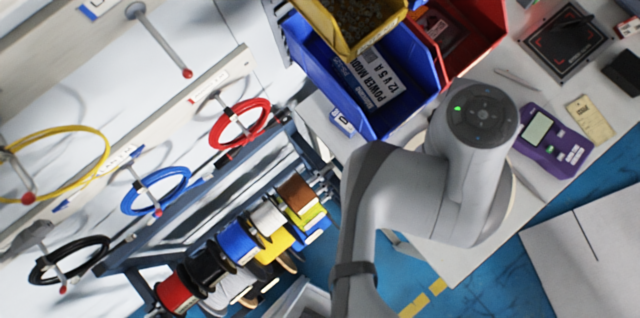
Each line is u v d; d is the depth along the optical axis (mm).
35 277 643
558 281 1738
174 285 937
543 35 985
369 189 435
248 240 948
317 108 978
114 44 464
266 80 822
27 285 824
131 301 1609
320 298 1626
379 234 1806
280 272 1509
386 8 530
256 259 1171
